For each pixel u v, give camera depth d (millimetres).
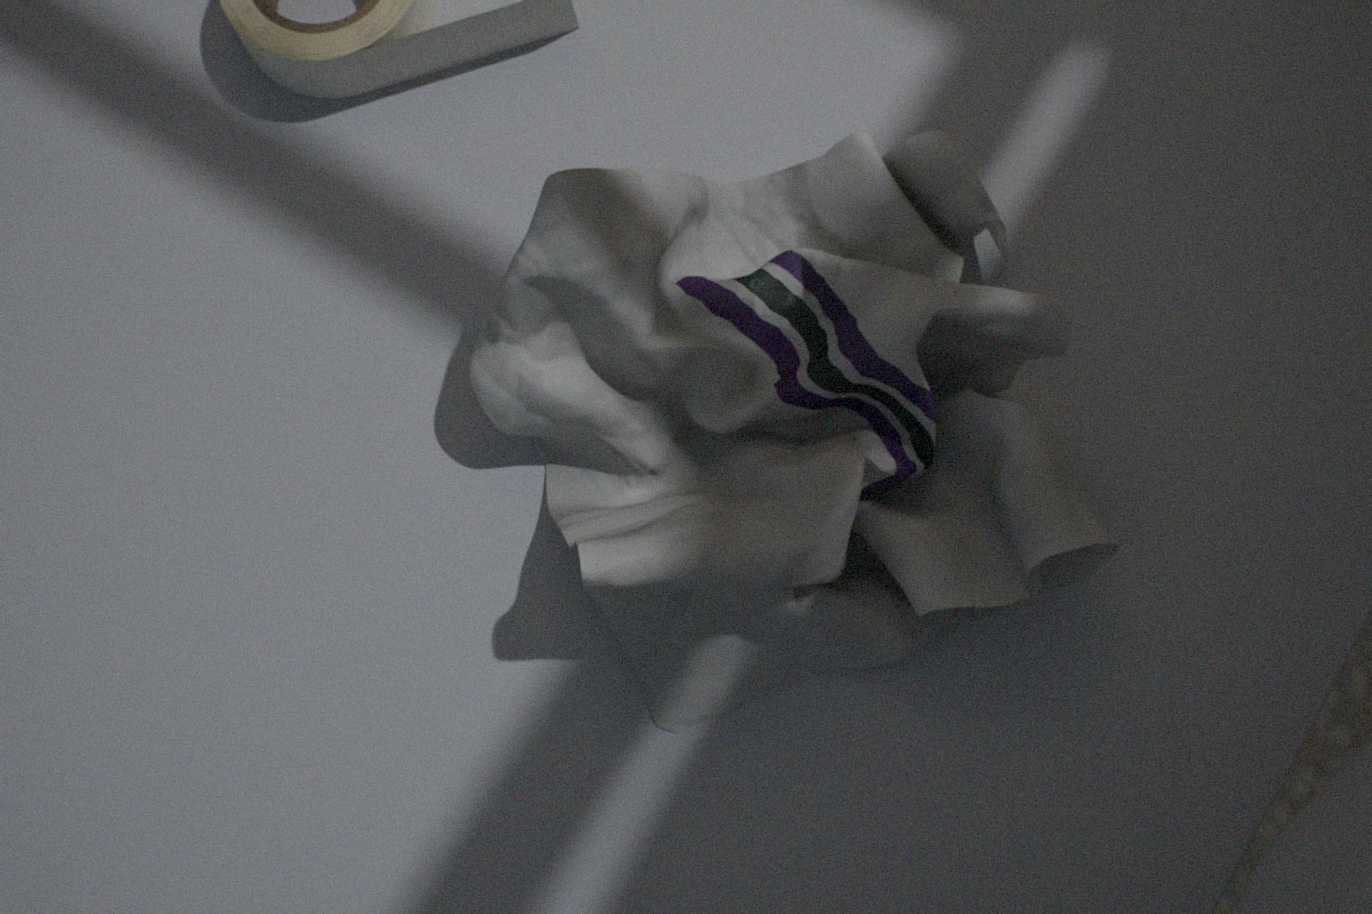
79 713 546
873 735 545
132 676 549
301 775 542
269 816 539
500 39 591
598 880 534
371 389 572
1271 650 551
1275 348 575
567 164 592
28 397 572
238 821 538
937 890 533
